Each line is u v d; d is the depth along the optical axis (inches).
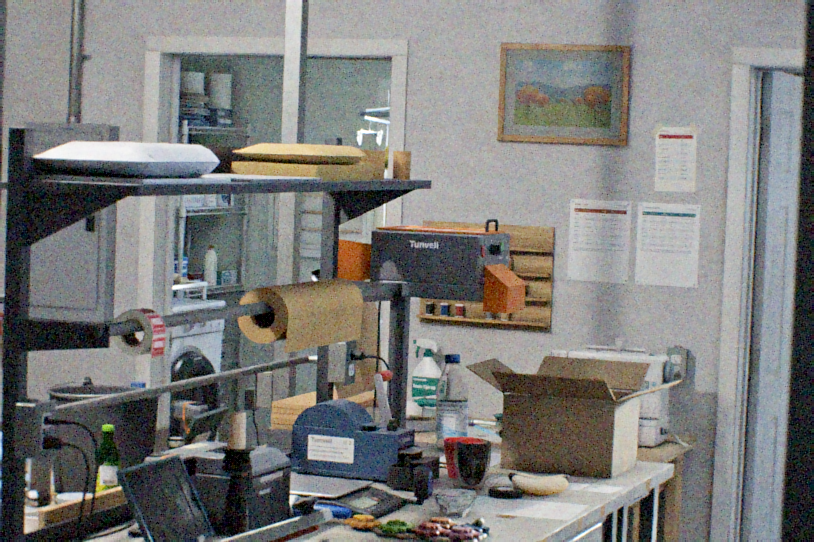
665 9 275.46
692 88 274.63
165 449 238.94
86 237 304.28
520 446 211.21
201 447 175.93
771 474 292.81
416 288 214.32
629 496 201.98
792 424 61.05
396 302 219.75
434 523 175.29
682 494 277.52
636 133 277.67
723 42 272.83
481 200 285.98
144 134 303.57
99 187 152.63
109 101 306.15
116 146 156.09
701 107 274.31
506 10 283.46
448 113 287.15
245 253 426.92
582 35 279.75
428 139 288.38
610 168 279.19
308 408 202.45
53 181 154.04
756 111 274.78
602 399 207.76
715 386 275.27
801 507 61.06
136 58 304.23
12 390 156.09
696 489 276.80
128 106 305.04
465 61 285.92
